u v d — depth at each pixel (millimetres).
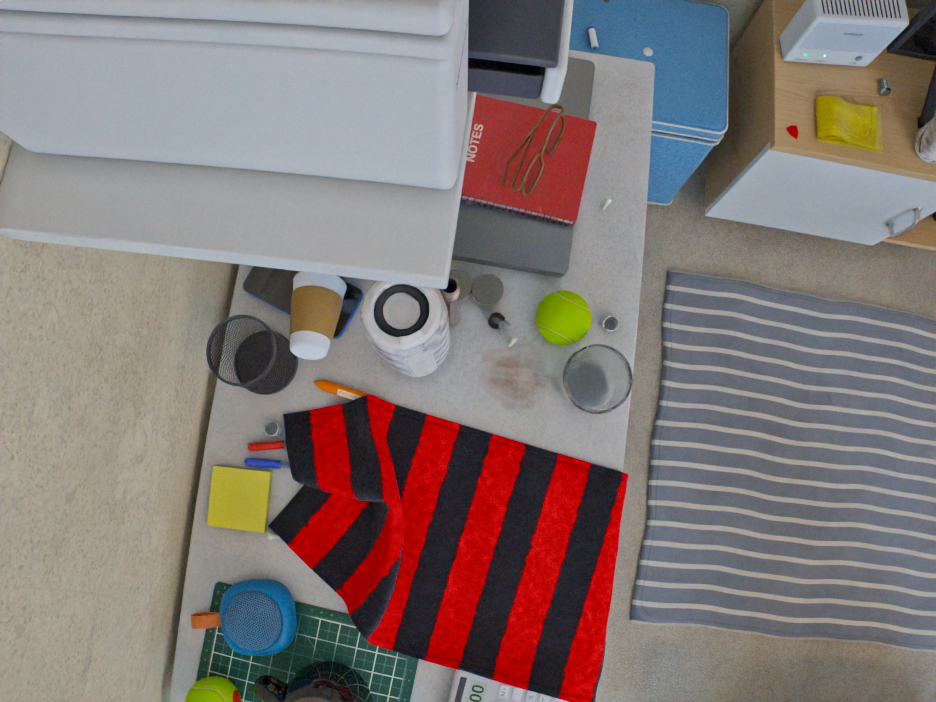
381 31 229
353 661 705
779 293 1518
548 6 326
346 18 219
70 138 344
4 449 413
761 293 1518
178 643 710
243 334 766
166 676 722
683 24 1199
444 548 723
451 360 759
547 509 728
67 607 506
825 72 1123
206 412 775
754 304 1515
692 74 1182
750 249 1546
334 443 731
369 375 757
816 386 1486
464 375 757
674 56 1188
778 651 1398
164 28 234
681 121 1169
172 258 632
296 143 325
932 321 1505
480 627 709
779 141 1100
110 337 536
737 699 1382
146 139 337
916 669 1385
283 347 705
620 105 809
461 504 730
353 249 364
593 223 784
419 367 667
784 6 1145
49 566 477
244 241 366
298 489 738
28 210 371
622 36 1193
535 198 757
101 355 525
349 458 723
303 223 367
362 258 363
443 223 366
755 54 1235
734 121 1331
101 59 259
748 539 1432
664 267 1540
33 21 235
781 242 1549
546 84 344
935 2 940
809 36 1040
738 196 1352
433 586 716
